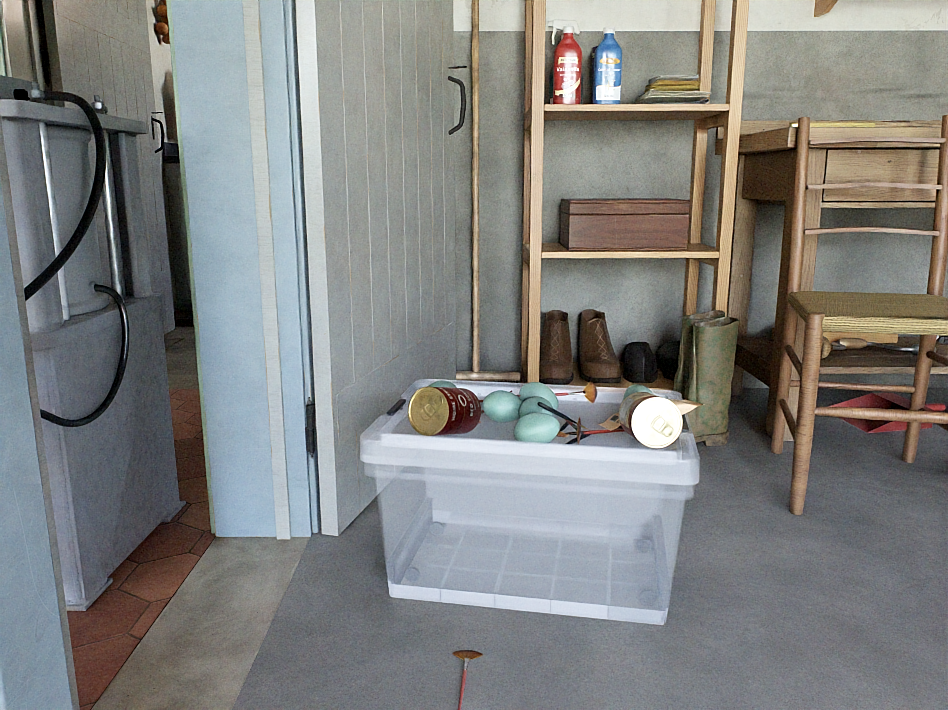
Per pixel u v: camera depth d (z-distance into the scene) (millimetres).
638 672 1139
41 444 595
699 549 1518
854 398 2437
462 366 2679
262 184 1405
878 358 2234
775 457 2021
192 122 1392
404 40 1770
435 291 2107
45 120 1202
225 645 1207
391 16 1684
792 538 1564
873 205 2007
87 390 1323
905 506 1716
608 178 2536
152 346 1578
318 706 1067
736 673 1136
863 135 1924
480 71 2461
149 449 1564
